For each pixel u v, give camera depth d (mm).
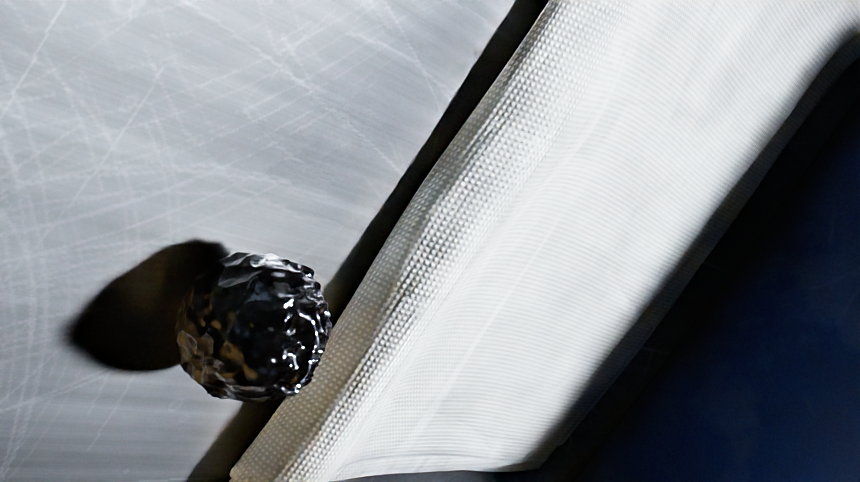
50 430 196
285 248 213
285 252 214
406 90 211
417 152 225
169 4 163
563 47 222
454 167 224
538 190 249
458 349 275
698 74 282
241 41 177
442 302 232
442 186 225
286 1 178
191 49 171
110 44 160
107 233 180
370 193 222
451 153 224
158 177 180
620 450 399
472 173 225
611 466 399
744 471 368
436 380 274
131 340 198
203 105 179
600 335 333
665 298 351
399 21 199
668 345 396
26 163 161
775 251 389
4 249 167
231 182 193
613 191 285
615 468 398
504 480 361
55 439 199
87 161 169
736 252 391
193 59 172
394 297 227
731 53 288
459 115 228
